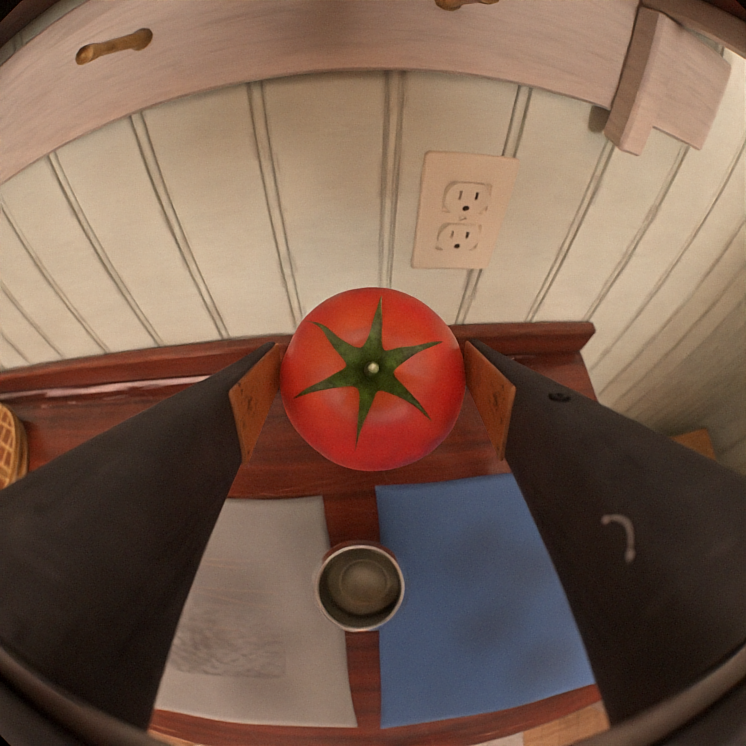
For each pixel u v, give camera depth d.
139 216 0.226
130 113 0.139
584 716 0.779
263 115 0.182
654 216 0.259
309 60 0.139
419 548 0.323
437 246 0.296
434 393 0.104
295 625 0.282
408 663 0.267
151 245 0.254
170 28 0.099
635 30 0.096
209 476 0.065
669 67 0.099
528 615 0.288
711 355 0.530
